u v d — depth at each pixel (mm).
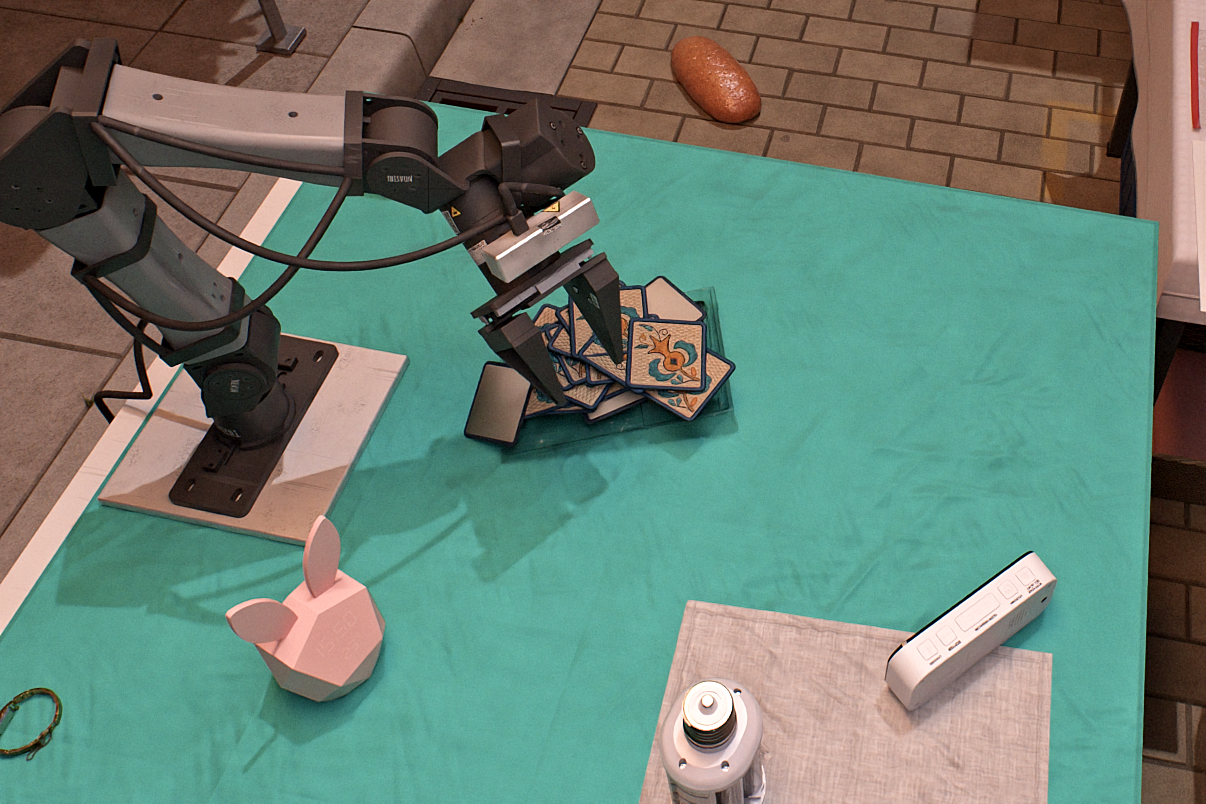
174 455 1184
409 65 2782
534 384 1079
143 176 869
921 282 1370
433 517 1163
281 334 1270
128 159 865
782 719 1049
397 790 1003
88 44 908
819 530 1167
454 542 1147
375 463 1199
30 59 2682
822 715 1053
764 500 1186
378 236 1387
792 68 2926
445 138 1492
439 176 981
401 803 997
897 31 3024
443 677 1064
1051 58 2978
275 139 929
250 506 1148
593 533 1158
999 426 1250
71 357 2179
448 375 1268
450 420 1233
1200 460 2071
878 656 1088
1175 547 2139
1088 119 2840
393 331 1302
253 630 948
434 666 1070
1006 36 3025
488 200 1030
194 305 1035
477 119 1515
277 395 1173
